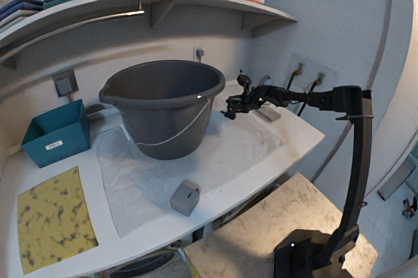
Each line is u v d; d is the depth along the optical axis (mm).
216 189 454
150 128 393
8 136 467
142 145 465
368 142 191
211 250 353
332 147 816
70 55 538
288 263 311
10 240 201
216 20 827
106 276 466
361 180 196
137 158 522
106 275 460
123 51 682
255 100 557
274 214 430
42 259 216
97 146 548
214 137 624
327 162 869
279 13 613
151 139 426
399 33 245
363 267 248
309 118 906
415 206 840
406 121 435
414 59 277
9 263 144
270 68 1028
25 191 345
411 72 326
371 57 455
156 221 372
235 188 460
